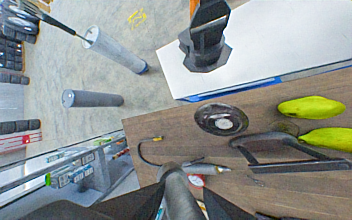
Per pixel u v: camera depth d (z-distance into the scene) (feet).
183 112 0.953
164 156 1.034
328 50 0.694
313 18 0.731
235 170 0.744
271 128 0.660
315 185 0.565
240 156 0.732
